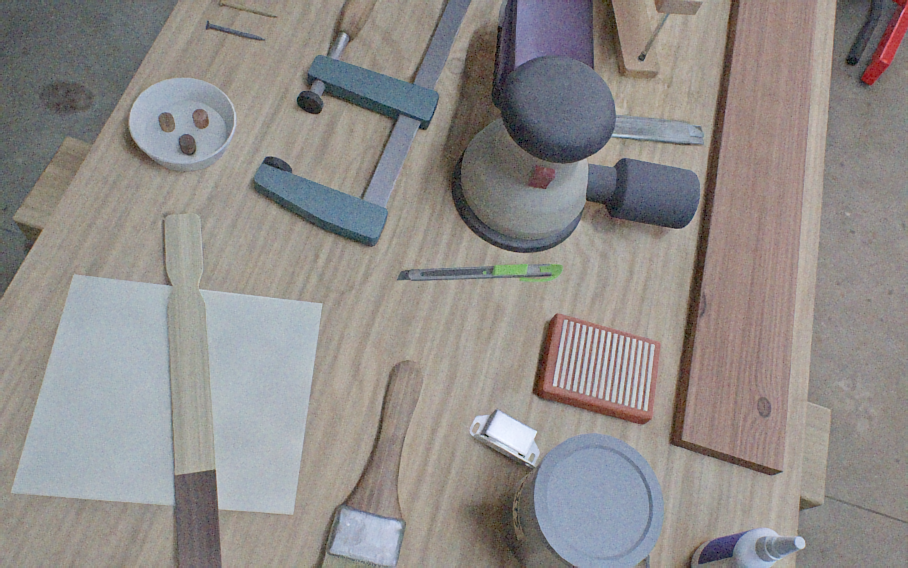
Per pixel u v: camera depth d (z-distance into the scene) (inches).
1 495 21.27
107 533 21.38
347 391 24.22
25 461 21.66
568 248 27.80
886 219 71.17
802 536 57.45
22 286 23.64
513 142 23.86
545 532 19.36
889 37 76.30
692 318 27.26
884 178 73.14
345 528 22.03
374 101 27.89
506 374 25.44
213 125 26.91
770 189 29.65
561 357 25.22
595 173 26.81
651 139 30.24
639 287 27.70
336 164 27.39
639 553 19.58
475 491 23.73
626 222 28.71
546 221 26.12
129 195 25.47
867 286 67.73
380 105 27.98
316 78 27.81
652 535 19.82
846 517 58.71
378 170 26.93
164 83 26.36
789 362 26.76
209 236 25.42
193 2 29.02
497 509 23.63
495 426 24.02
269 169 25.91
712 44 33.20
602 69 31.47
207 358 23.60
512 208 25.71
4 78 60.18
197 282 24.50
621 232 28.50
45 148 58.49
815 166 31.53
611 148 29.95
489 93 29.91
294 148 27.33
